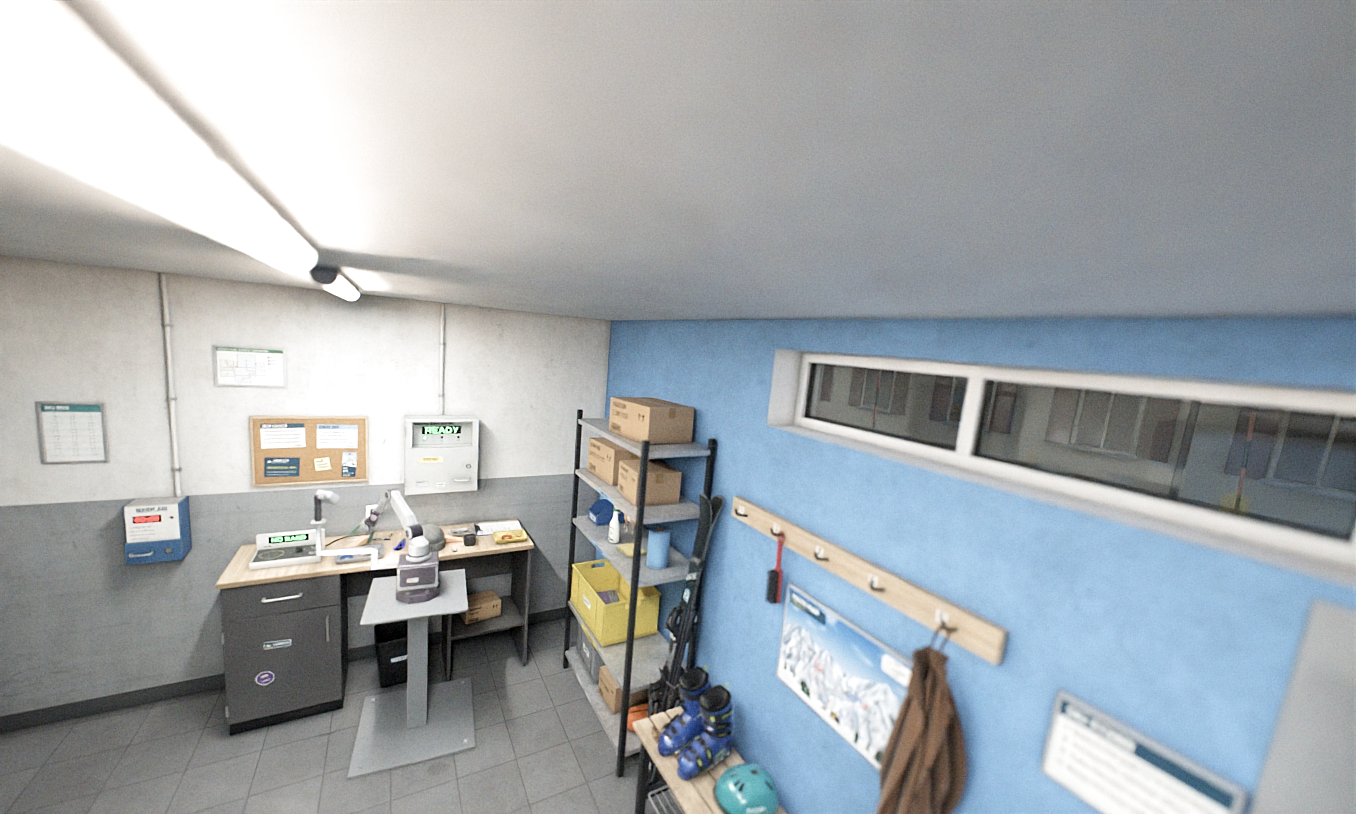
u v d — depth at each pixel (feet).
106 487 8.644
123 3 0.853
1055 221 1.610
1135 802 3.687
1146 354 3.686
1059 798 4.167
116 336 8.387
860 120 1.046
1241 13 0.663
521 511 12.367
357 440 10.320
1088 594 3.993
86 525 8.602
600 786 8.490
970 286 2.989
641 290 4.806
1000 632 4.454
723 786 6.411
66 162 1.914
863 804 5.895
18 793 7.539
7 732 8.561
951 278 2.778
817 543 6.359
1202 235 1.626
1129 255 1.957
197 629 9.606
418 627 9.069
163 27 0.917
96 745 8.457
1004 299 3.396
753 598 7.683
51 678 8.719
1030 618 4.355
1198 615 3.449
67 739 8.524
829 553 6.185
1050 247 1.937
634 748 8.783
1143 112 0.923
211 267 6.466
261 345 9.342
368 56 0.957
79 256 6.498
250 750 8.611
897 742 4.929
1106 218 1.538
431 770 8.522
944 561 5.031
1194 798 3.416
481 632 10.855
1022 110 0.952
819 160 1.276
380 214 2.371
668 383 10.032
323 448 10.053
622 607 9.660
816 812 6.547
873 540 5.772
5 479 8.050
